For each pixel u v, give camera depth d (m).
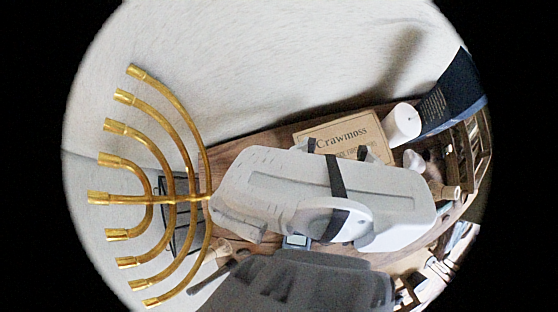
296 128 0.326
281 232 0.093
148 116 0.186
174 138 0.156
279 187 0.101
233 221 0.090
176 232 0.628
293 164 0.117
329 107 0.308
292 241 0.255
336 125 0.234
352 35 0.110
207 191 0.210
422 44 0.071
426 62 0.104
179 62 0.114
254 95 0.228
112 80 0.064
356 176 0.097
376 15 0.067
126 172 0.412
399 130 0.166
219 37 0.103
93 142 0.125
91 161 0.172
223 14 0.075
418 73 0.146
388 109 0.257
